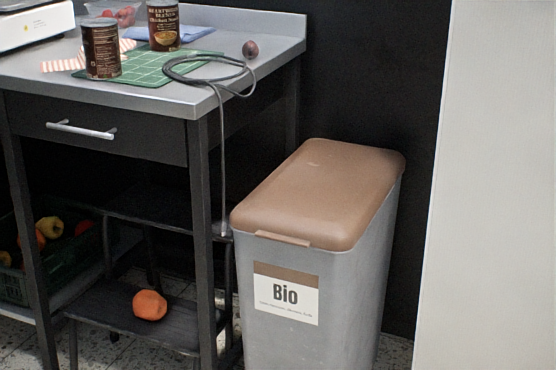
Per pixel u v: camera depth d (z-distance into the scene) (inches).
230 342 72.25
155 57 61.37
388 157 65.50
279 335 59.21
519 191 55.34
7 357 77.03
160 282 86.92
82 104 56.18
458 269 60.43
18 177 63.07
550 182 54.02
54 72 57.37
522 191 55.24
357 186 59.49
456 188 57.48
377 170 62.66
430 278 61.96
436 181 57.97
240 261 57.42
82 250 82.43
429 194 71.55
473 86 53.52
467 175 56.62
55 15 66.28
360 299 61.11
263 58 61.73
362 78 69.51
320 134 74.04
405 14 65.16
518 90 52.23
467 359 63.77
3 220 81.03
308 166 63.34
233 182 81.40
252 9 71.50
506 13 50.40
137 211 72.72
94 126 56.59
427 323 64.02
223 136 53.93
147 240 83.02
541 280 57.61
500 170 55.30
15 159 62.32
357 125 71.81
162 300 68.67
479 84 53.26
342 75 70.28
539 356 60.54
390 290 78.30
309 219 54.08
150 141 54.77
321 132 73.89
